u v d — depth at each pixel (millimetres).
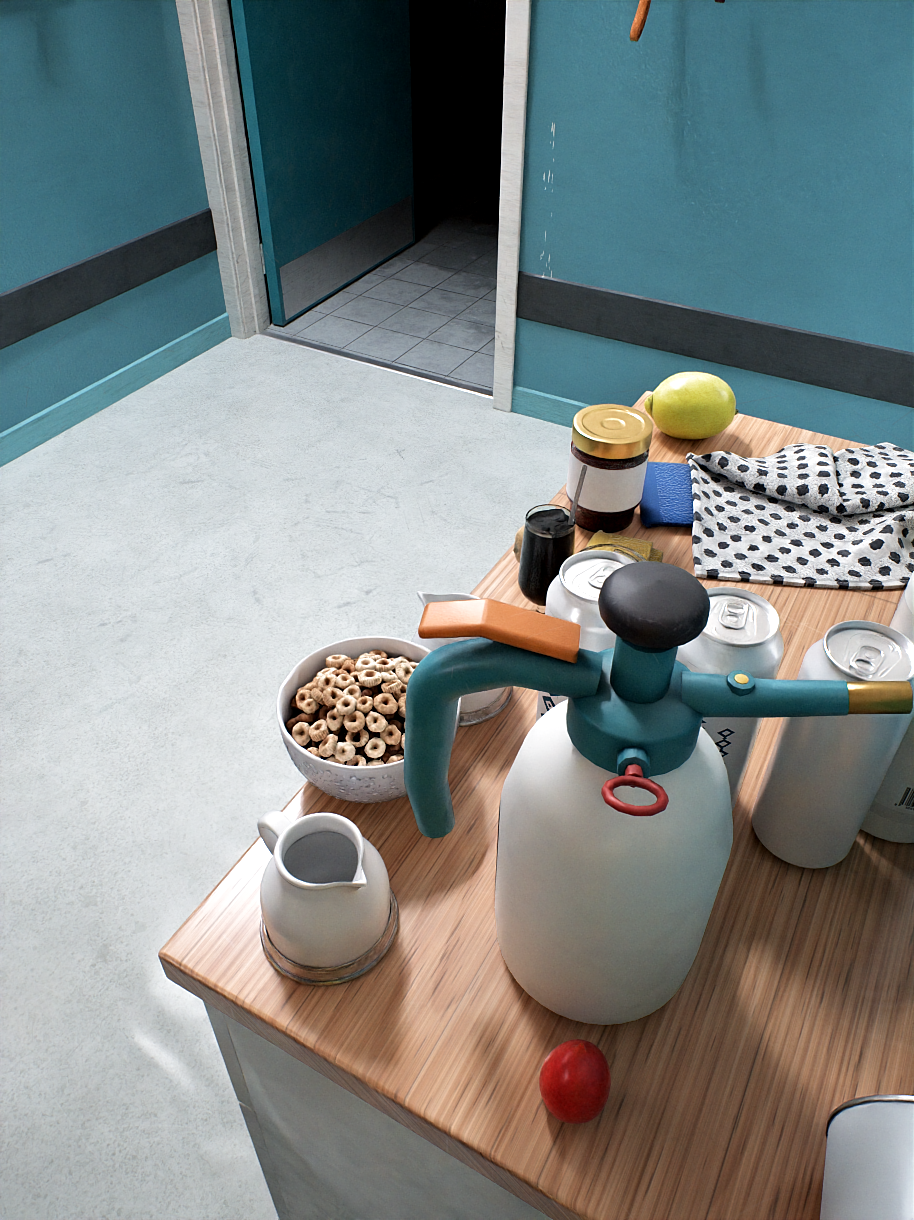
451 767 682
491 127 5270
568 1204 469
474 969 563
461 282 3530
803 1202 470
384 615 2060
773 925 586
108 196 2547
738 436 1048
